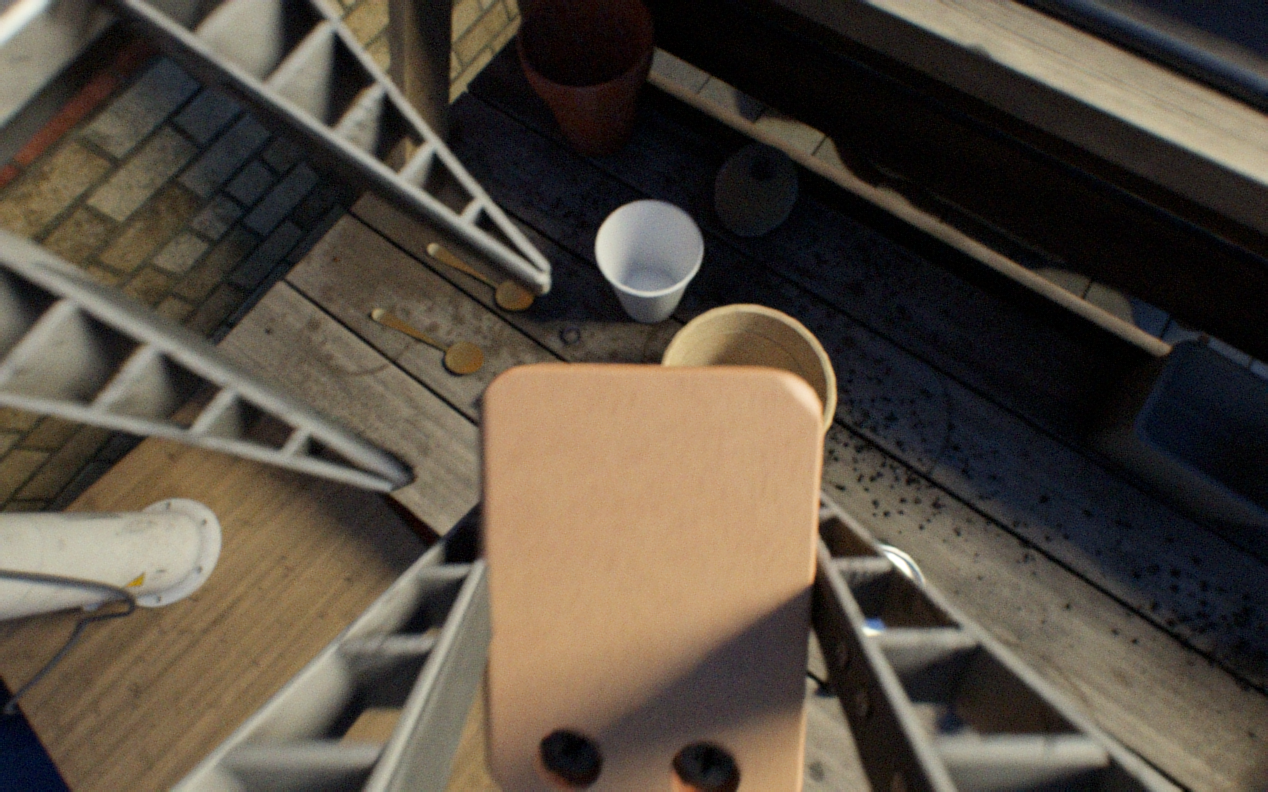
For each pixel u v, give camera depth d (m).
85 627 0.529
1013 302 0.495
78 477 1.122
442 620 0.079
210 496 0.569
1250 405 0.378
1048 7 0.217
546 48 0.451
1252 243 0.330
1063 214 0.391
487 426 0.074
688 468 0.072
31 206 0.807
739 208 0.430
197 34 0.082
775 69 0.438
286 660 0.521
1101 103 0.206
